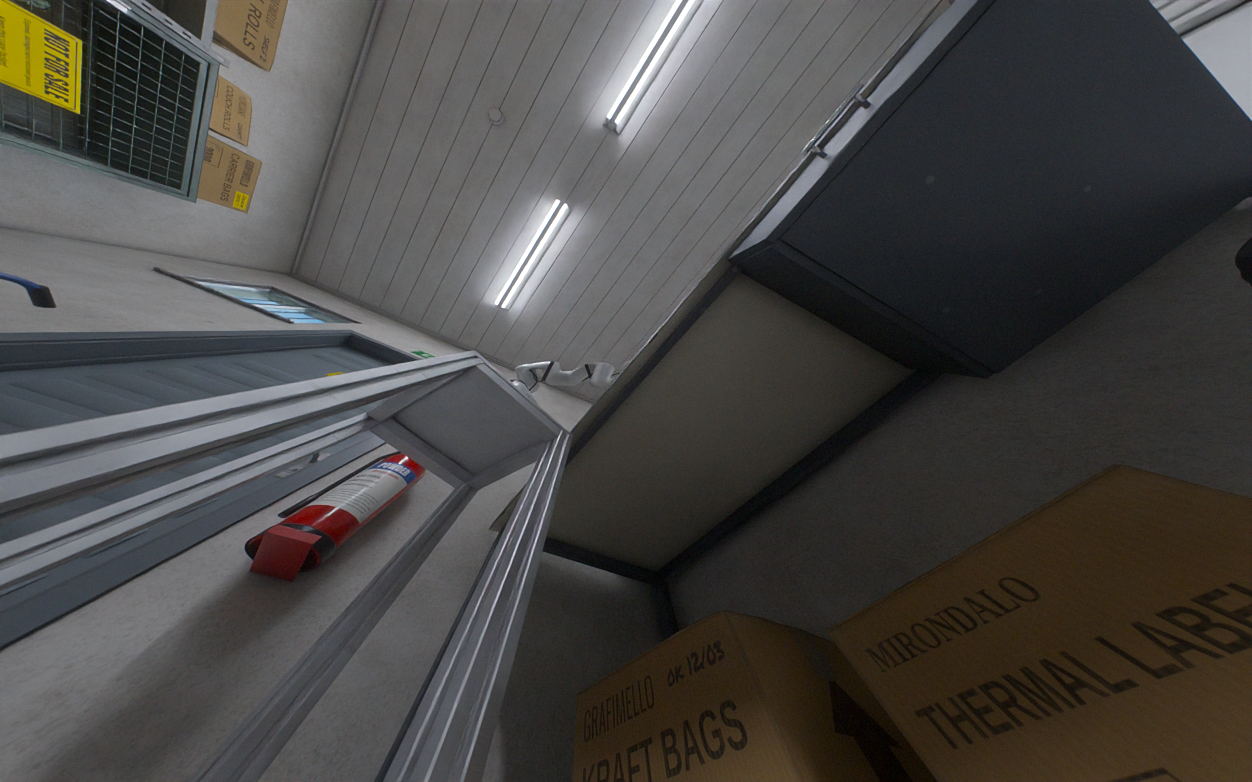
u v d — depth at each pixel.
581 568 0.898
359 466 0.883
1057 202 0.399
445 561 0.729
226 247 1.875
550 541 0.841
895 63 0.441
